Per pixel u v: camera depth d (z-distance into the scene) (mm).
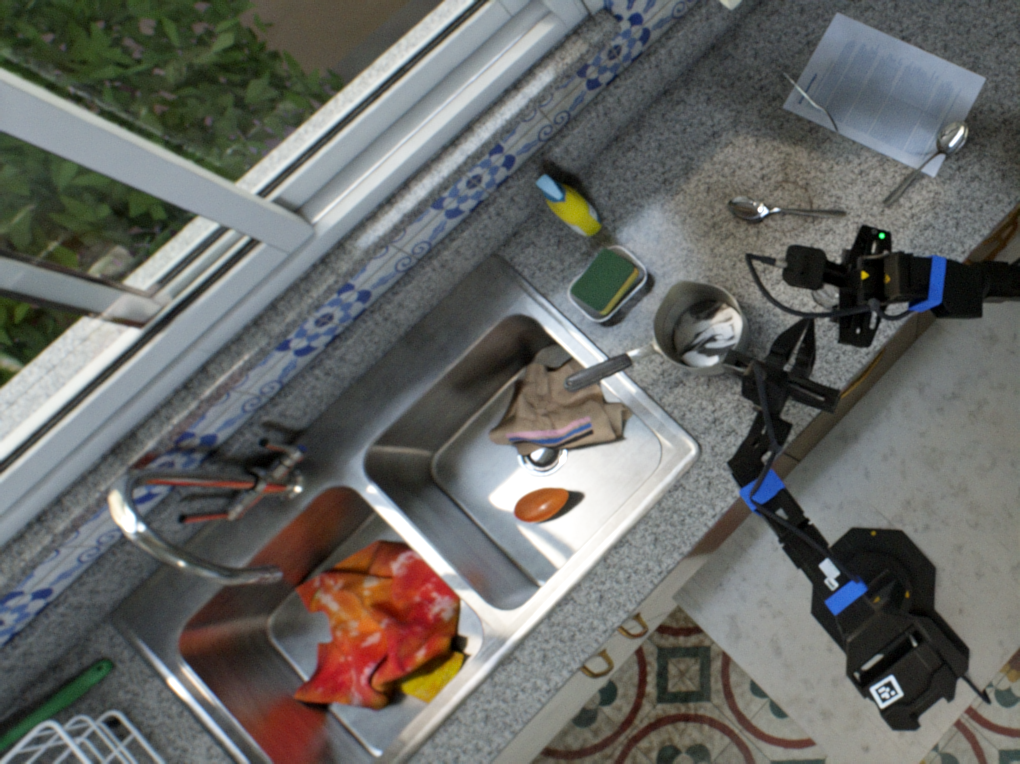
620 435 1552
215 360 1156
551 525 1524
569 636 1324
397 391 1401
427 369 1408
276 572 1135
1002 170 1478
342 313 1296
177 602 1334
